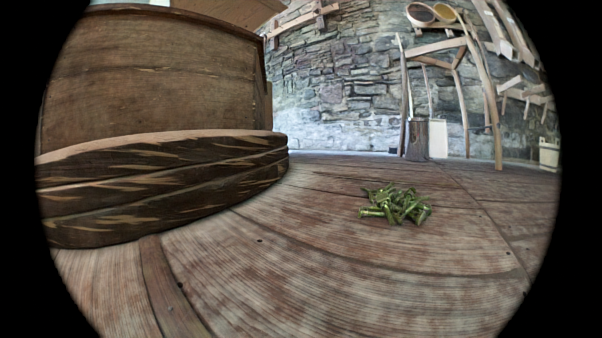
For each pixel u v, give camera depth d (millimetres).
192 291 118
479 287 57
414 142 940
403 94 1089
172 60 293
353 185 527
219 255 196
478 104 860
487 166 604
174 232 234
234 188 383
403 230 233
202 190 300
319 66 1937
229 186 367
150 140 205
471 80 862
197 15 283
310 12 1682
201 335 63
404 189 439
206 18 311
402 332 63
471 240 138
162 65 273
